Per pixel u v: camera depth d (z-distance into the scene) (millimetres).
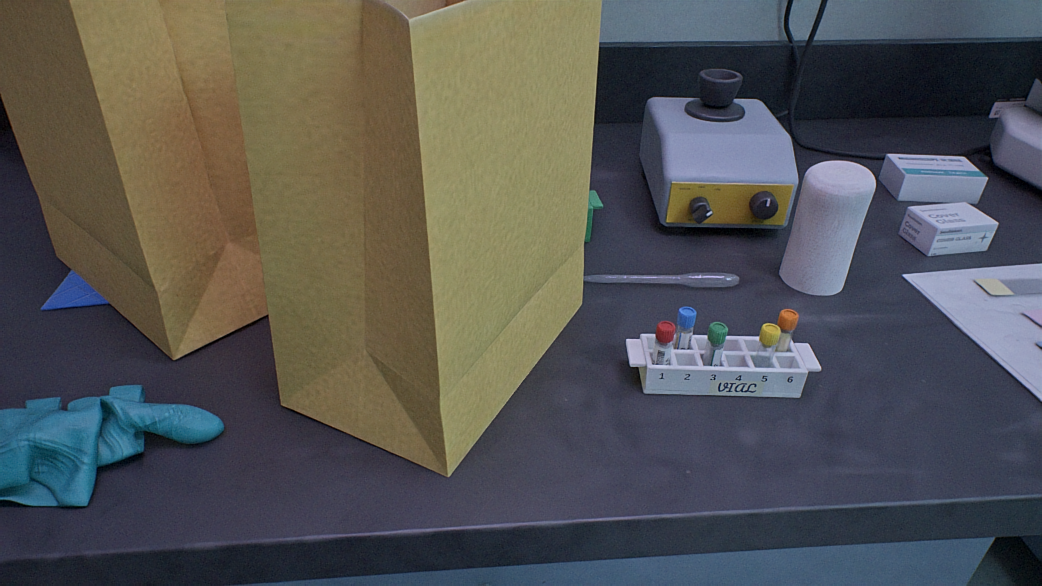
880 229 703
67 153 488
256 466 435
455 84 327
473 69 337
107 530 395
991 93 963
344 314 421
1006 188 786
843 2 905
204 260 513
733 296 599
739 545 428
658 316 573
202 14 451
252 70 347
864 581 505
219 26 458
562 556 419
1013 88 961
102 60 407
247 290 546
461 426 429
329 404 456
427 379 396
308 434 458
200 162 492
